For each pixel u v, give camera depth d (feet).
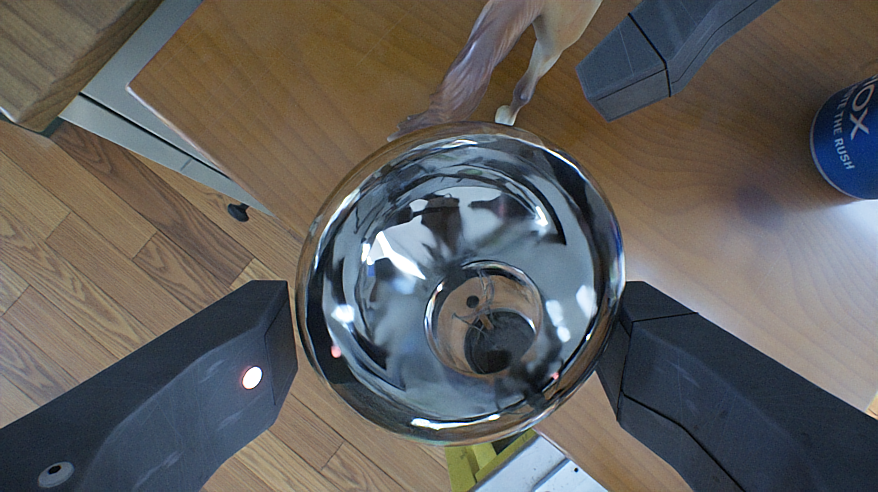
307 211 0.898
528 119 0.929
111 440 0.247
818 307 0.922
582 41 0.947
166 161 1.413
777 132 0.948
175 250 3.457
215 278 3.452
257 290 0.382
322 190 0.902
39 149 3.476
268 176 0.900
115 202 3.468
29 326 3.374
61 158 3.478
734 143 0.942
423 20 0.937
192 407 0.302
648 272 0.914
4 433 0.246
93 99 1.088
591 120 0.934
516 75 0.935
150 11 0.974
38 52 0.901
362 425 3.411
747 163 0.940
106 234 3.447
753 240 0.928
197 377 0.304
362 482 3.379
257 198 0.900
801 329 0.917
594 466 0.881
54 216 3.442
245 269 3.466
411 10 0.938
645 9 0.382
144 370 0.292
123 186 3.479
